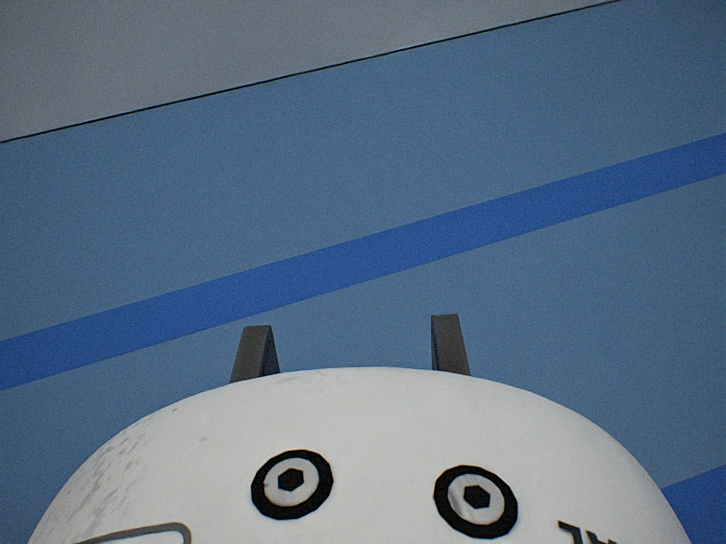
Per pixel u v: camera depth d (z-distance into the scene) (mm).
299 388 64
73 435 305
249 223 396
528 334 328
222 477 55
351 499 51
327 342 333
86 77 457
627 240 367
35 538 63
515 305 341
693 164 407
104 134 469
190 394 317
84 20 429
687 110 446
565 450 60
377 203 401
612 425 292
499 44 520
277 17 470
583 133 436
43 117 468
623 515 56
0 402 320
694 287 342
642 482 63
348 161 431
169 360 331
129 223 403
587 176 406
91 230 401
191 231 395
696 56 490
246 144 451
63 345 342
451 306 343
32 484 290
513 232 377
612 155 418
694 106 448
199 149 450
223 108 483
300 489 51
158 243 389
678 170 404
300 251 378
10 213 417
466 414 60
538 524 51
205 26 458
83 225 405
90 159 450
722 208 380
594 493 56
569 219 381
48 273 378
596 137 432
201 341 338
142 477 58
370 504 50
